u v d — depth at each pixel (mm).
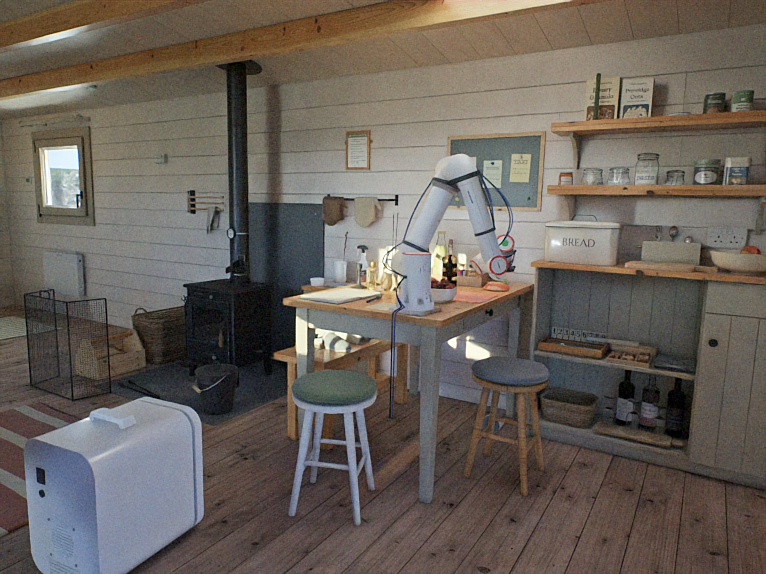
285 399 3259
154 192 4584
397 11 2473
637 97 2536
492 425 2508
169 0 2450
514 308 2891
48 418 2886
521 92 2916
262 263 3992
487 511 2103
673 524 2041
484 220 2097
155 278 4701
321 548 1856
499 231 3065
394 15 2483
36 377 3351
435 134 3200
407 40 2874
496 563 1796
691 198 2563
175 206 4463
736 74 2421
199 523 1986
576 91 2773
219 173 4158
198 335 3637
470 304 2307
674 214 2607
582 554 1852
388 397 3329
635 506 2159
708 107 2345
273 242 3913
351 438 1992
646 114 2525
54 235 5456
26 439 2636
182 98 4278
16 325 4989
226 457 2507
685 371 2410
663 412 2718
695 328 2604
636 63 2619
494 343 3155
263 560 1787
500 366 2306
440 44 2880
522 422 2228
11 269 5957
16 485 2212
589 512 2110
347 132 3498
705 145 2511
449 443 2699
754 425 2257
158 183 4540
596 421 2787
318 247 3707
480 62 3013
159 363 3897
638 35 2566
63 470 1571
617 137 2700
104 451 1567
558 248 2623
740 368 2260
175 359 3994
